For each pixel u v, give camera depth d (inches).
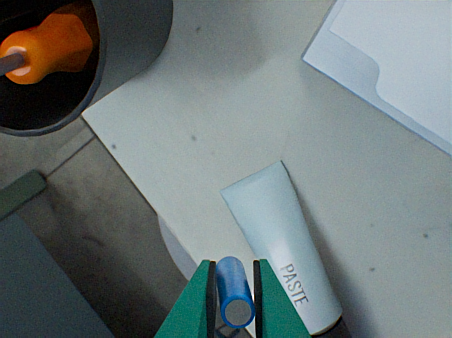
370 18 10.23
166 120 15.55
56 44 12.02
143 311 57.11
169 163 15.83
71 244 57.21
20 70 11.64
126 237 55.53
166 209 16.19
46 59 11.63
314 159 14.84
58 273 52.78
